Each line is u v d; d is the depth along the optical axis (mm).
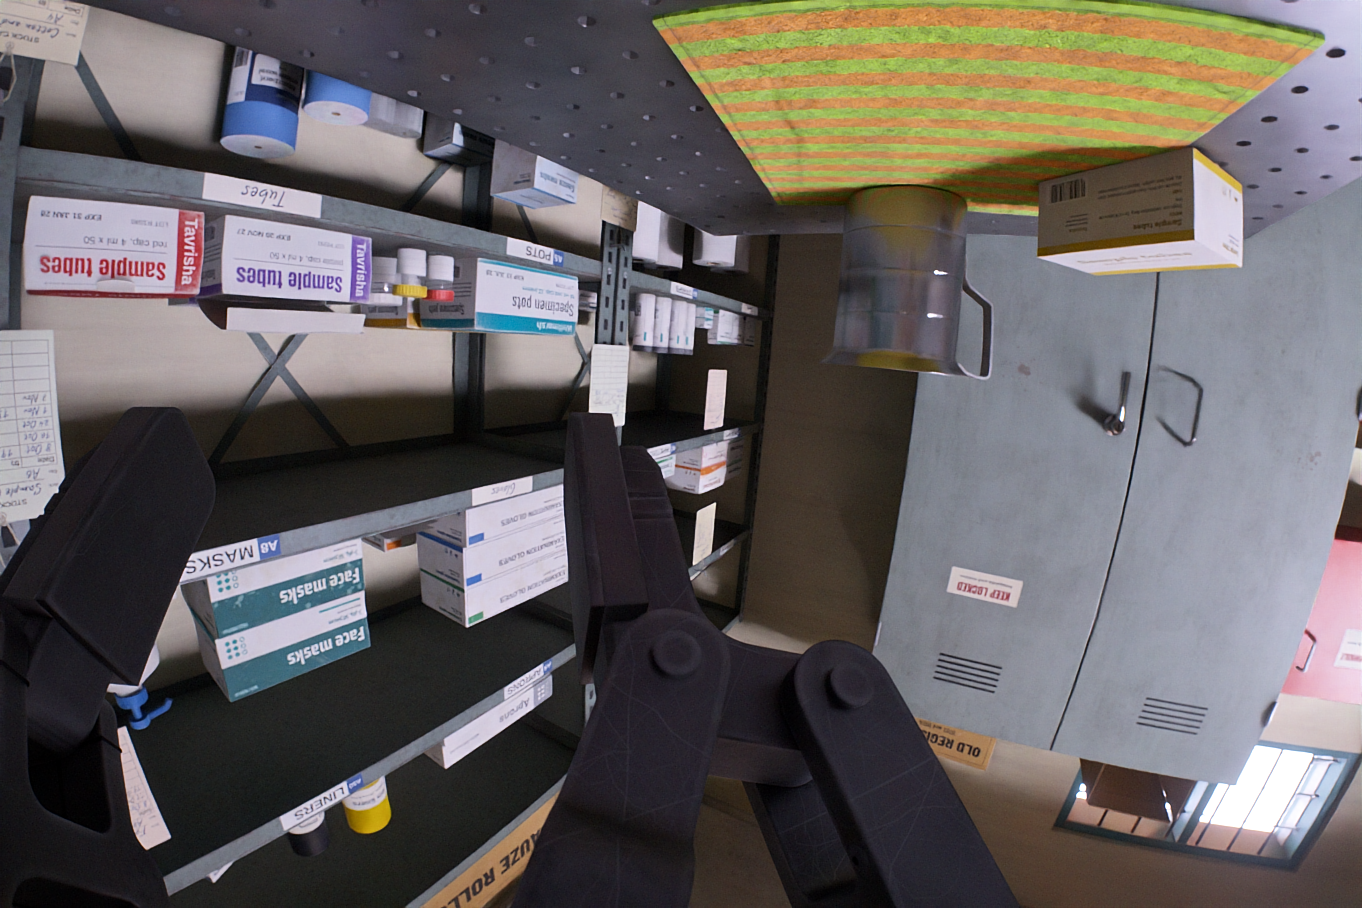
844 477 1615
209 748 577
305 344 830
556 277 847
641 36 320
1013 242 936
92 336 537
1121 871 1227
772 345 1687
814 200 664
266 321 481
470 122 472
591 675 68
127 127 516
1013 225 655
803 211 735
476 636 1003
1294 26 162
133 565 54
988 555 1021
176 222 384
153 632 57
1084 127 345
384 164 893
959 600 1057
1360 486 884
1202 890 1082
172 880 363
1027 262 928
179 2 223
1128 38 225
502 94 413
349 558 589
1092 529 914
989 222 662
